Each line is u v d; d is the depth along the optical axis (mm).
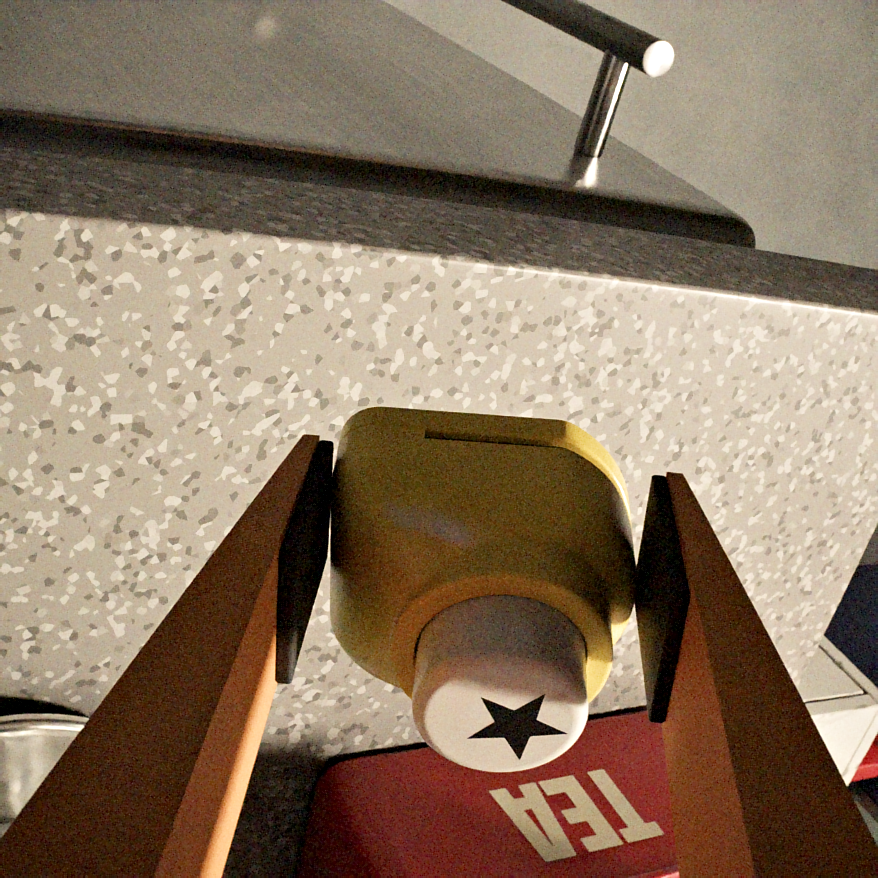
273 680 155
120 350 255
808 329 337
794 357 340
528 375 303
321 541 174
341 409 285
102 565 278
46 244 237
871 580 1628
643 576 173
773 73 1450
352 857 319
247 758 139
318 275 266
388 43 506
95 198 249
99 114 304
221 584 138
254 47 426
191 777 108
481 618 158
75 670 289
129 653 293
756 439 349
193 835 111
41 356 248
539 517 165
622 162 422
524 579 158
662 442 334
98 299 247
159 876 98
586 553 167
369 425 178
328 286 268
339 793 330
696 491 349
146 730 113
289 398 278
